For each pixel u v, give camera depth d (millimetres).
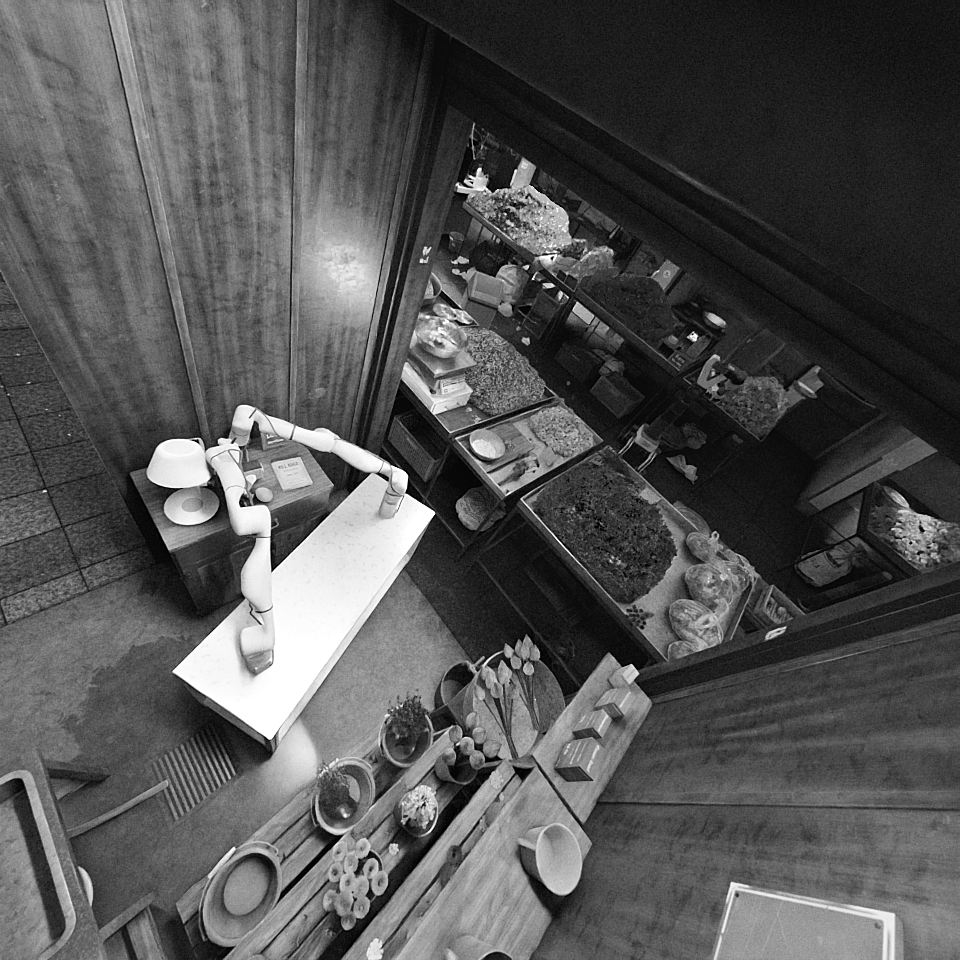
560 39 790
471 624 2653
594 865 1003
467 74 1228
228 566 1877
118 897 1496
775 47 598
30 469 2290
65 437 2471
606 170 1053
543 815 1073
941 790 604
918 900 521
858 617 1026
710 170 700
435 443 3537
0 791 1116
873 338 818
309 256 1460
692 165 715
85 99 870
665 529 2274
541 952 894
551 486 2204
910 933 501
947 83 508
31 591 1956
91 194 984
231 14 913
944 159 529
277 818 1561
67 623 1930
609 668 1517
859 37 543
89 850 1539
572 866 957
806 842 682
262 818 1757
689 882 777
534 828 1030
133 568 2168
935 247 560
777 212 659
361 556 1964
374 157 1347
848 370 853
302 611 1714
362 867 1215
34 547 2070
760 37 605
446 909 897
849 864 610
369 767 1760
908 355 791
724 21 626
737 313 6448
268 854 1360
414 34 1163
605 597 1984
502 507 2937
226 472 1360
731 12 617
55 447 2414
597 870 981
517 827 1037
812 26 567
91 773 1499
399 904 1146
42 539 2103
